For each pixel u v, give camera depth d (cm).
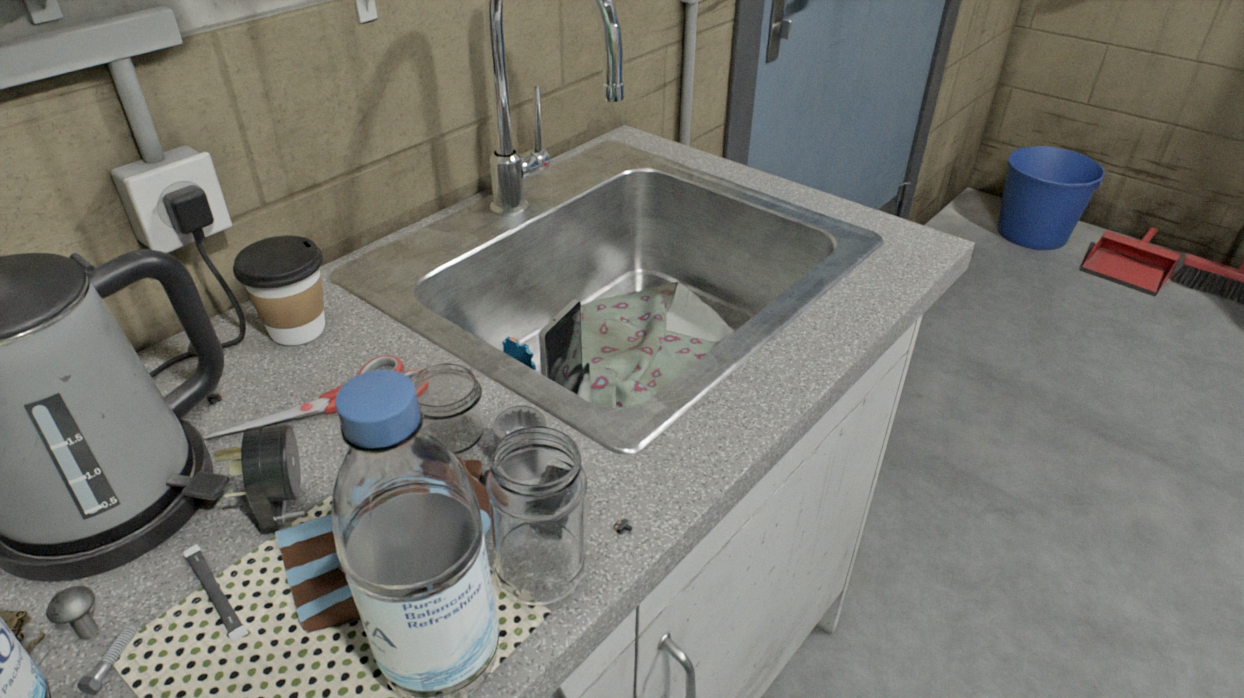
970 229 293.0
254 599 65.3
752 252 120.6
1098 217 293.2
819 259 113.2
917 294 99.5
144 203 80.5
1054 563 178.6
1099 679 157.3
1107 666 159.5
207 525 71.3
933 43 232.8
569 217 119.0
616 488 74.7
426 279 102.4
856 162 224.6
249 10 85.3
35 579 66.5
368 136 102.4
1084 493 194.6
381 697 58.8
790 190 120.9
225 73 86.0
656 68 141.1
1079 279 267.4
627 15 130.0
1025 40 282.2
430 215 114.9
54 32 72.3
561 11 118.9
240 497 73.9
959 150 291.7
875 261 105.4
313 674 60.2
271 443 67.2
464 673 55.7
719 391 85.3
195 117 85.5
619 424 81.1
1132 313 252.4
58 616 59.4
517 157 111.0
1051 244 280.1
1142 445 207.2
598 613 64.4
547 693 62.6
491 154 119.6
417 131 107.9
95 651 61.8
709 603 97.0
